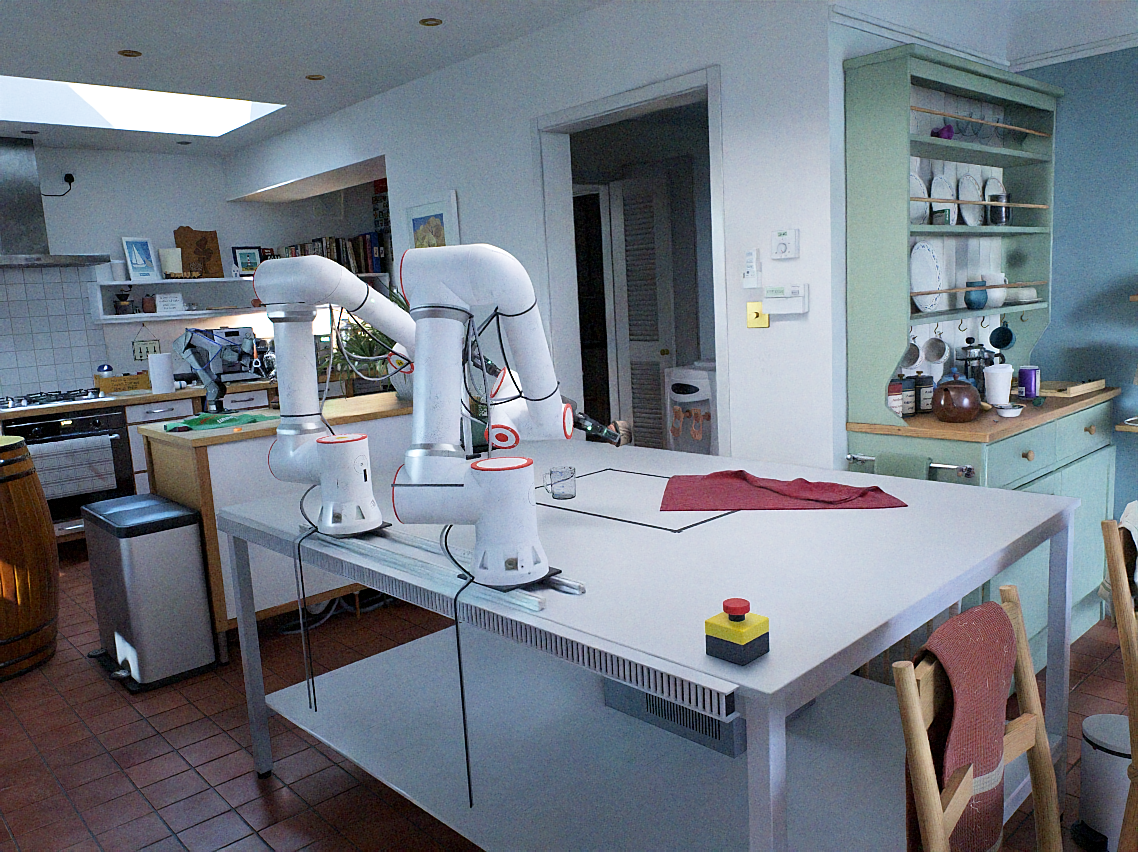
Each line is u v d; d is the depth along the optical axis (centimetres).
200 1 293.8
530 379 181.7
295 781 254.5
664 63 303.4
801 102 266.9
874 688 241.8
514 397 185.9
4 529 329.8
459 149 396.1
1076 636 319.9
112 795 252.4
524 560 159.7
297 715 245.0
